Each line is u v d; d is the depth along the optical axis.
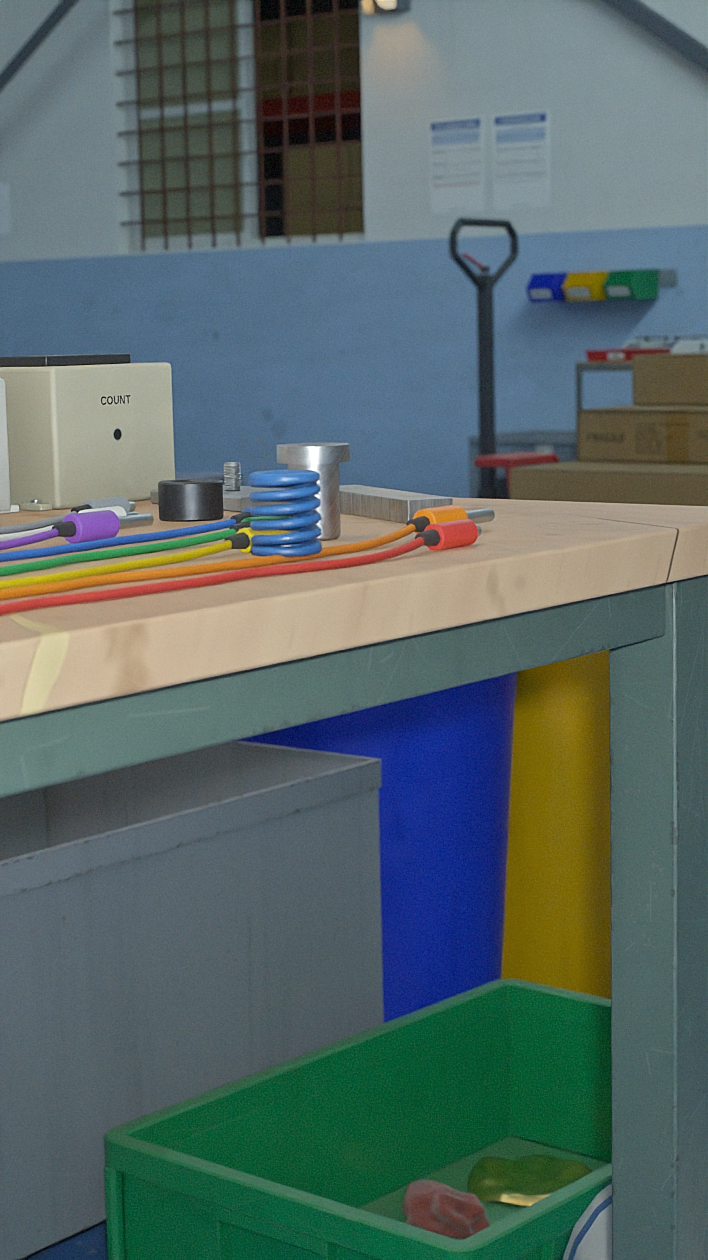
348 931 2.296
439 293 10.176
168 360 11.251
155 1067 2.073
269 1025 2.203
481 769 2.577
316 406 10.700
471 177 9.984
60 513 1.222
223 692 0.850
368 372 10.482
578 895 2.907
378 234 10.346
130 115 11.327
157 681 0.768
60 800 2.614
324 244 10.548
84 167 11.443
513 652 1.008
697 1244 1.179
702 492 3.836
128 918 2.030
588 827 2.890
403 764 2.512
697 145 9.276
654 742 1.130
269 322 10.815
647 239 9.477
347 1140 2.218
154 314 11.271
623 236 9.547
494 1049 2.396
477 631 0.984
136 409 1.291
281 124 13.148
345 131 13.361
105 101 11.297
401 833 2.527
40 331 11.787
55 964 1.959
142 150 11.323
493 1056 2.396
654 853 1.138
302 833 2.224
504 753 2.620
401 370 10.362
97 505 1.155
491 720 2.581
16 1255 1.944
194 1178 1.896
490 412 7.029
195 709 0.838
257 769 2.417
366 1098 2.236
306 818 2.227
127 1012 2.037
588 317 9.705
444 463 10.277
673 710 1.121
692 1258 1.175
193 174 11.133
